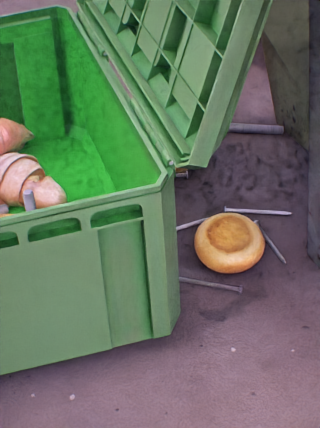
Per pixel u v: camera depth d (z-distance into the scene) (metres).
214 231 1.050
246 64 0.833
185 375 0.929
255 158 1.236
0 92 1.238
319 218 1.015
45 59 1.221
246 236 1.045
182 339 0.971
